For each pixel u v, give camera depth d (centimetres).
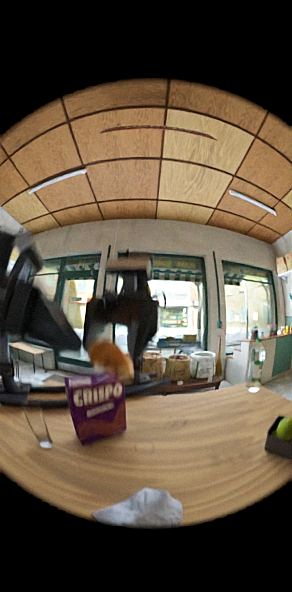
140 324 19.5
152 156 109.0
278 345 160.3
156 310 21.1
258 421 23.5
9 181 65.5
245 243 257.0
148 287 32.2
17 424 14.1
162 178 149.9
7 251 10.0
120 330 1321.5
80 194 167.2
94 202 193.3
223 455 15.2
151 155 107.2
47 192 136.8
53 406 31.4
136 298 23.0
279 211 144.7
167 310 1515.5
